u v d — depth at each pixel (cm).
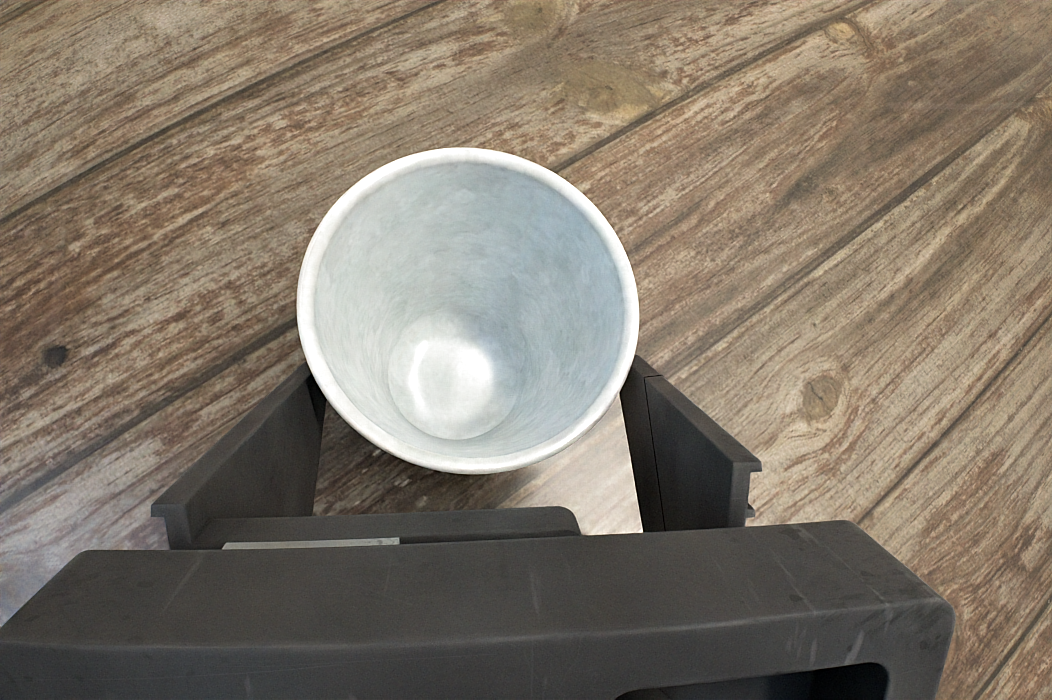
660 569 6.8
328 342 14.6
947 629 6.2
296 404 13.0
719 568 6.8
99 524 19.8
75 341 21.0
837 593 6.3
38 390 20.4
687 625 5.8
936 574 25.1
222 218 23.1
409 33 26.5
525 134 26.3
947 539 25.6
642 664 5.9
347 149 24.7
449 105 26.0
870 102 30.7
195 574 6.6
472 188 16.4
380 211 15.6
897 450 26.1
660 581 6.6
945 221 29.8
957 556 25.5
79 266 21.6
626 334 15.0
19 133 22.3
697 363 25.3
